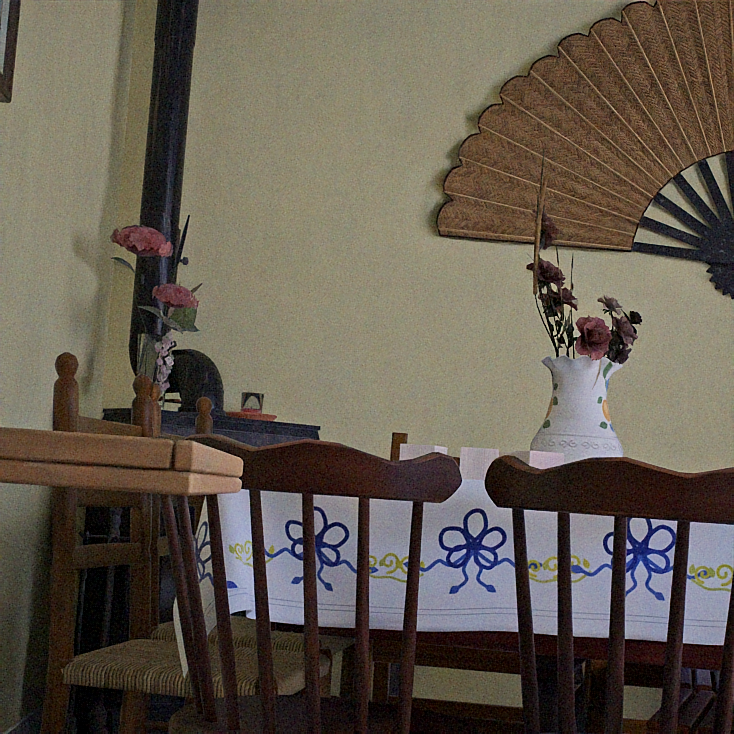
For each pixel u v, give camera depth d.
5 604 3.296
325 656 2.346
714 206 3.959
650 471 1.381
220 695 1.976
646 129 4.010
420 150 4.234
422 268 4.191
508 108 4.134
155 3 4.556
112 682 2.017
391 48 4.298
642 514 1.379
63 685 2.037
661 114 4.000
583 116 4.069
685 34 4.003
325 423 4.226
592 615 1.706
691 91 3.985
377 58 4.308
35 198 3.298
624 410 3.969
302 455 1.519
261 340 4.317
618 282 4.014
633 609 1.699
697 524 1.695
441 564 1.742
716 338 3.917
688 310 3.948
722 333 3.914
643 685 2.647
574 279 4.053
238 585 1.722
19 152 3.106
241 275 4.361
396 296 4.205
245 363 4.324
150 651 2.229
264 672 1.573
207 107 4.460
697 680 2.308
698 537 1.695
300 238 4.317
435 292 4.171
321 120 4.340
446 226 4.148
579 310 4.038
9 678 3.399
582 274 4.047
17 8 2.897
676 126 3.987
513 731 2.693
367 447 4.179
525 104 4.115
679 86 3.999
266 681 1.575
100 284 4.275
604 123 4.047
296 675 2.111
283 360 4.288
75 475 0.691
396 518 1.756
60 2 3.418
